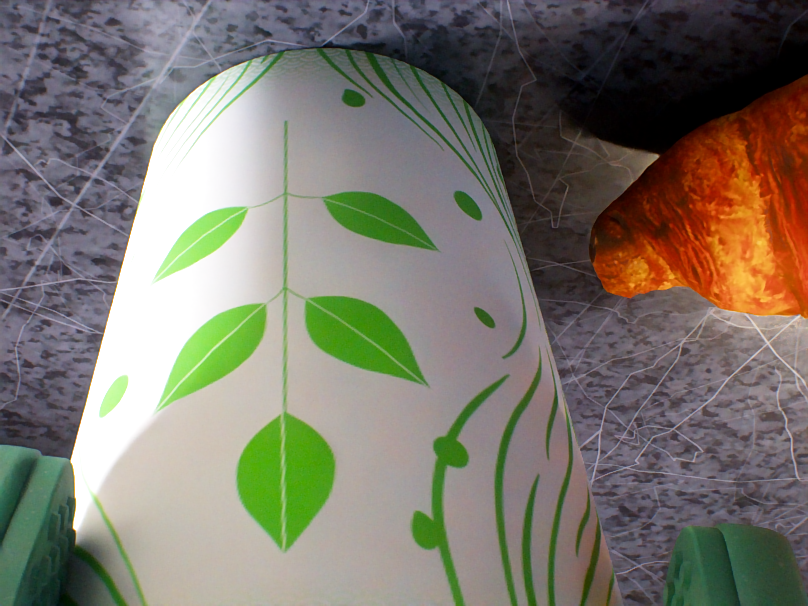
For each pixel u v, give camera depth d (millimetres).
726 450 305
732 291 233
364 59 232
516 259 220
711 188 226
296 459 172
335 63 230
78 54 233
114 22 229
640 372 287
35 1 226
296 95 224
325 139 216
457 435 179
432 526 167
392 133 220
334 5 228
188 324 194
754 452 305
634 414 296
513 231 227
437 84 236
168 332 195
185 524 169
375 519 166
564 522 181
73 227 257
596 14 231
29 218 255
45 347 277
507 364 195
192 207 213
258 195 208
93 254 262
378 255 199
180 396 185
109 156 247
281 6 228
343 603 158
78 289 267
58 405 288
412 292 195
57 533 164
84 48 232
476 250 210
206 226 208
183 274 203
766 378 290
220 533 166
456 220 212
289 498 168
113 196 253
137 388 191
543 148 249
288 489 169
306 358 184
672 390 291
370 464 172
